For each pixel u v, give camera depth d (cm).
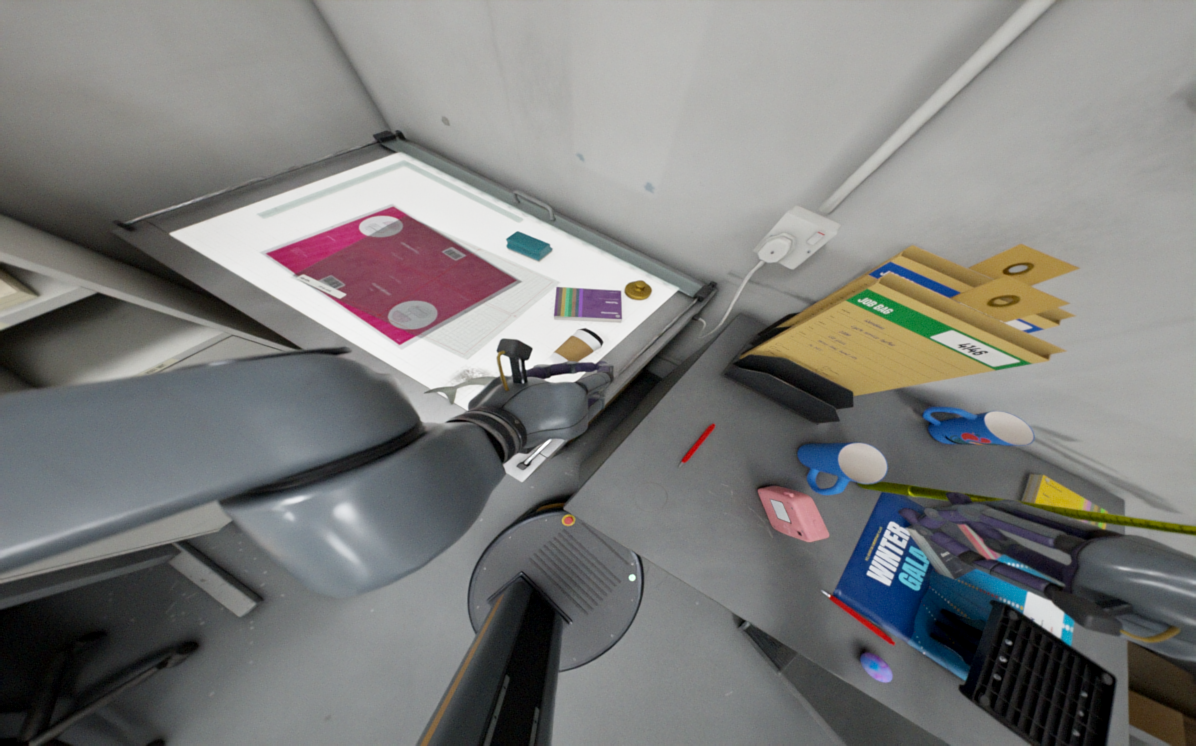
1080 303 38.0
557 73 45.6
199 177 61.8
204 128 57.9
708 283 69.5
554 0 38.1
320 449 9.9
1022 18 22.5
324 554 10.1
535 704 54.2
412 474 11.8
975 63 25.2
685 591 114.3
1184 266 31.0
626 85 42.3
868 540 51.1
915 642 45.4
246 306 51.8
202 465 8.2
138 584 96.8
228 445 8.5
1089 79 24.8
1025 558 29.6
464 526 13.8
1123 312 36.6
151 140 54.6
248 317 78.5
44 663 87.2
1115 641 49.0
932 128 31.4
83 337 55.3
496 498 120.2
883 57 29.1
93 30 44.5
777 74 33.8
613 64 40.9
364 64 64.0
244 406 8.7
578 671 100.7
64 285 41.9
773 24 30.7
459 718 43.8
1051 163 29.5
